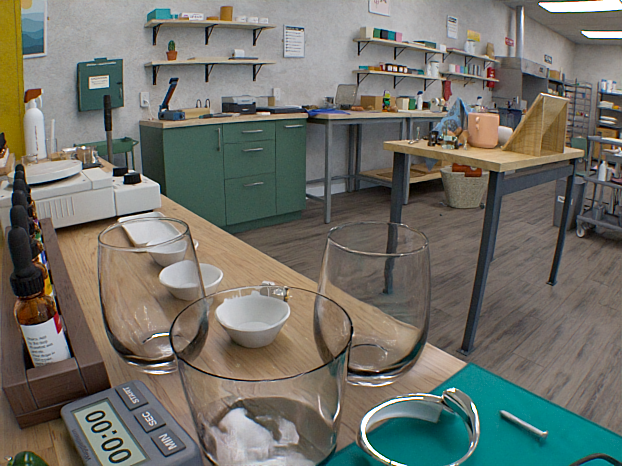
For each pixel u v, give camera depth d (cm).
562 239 229.9
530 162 162.5
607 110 788.8
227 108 316.7
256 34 346.5
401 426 23.6
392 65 430.2
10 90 132.9
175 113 268.0
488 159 151.6
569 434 21.0
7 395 19.7
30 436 20.2
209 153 290.7
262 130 307.1
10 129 137.4
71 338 25.4
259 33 338.4
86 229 58.3
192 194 291.1
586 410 131.2
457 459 20.6
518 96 569.2
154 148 284.3
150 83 303.4
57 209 54.7
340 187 454.6
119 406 21.8
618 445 19.5
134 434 19.8
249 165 313.5
